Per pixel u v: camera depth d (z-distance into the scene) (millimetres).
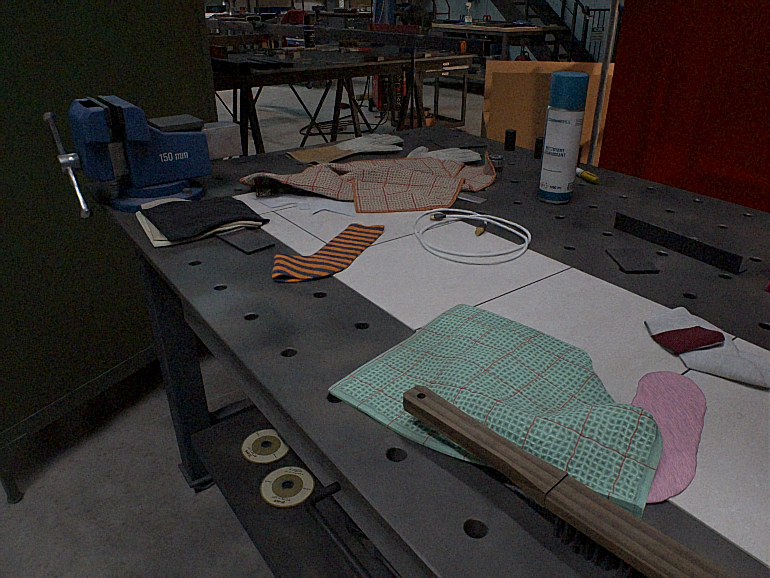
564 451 475
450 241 927
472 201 1105
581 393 561
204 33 1697
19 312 1418
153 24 1548
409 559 592
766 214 1052
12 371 1437
